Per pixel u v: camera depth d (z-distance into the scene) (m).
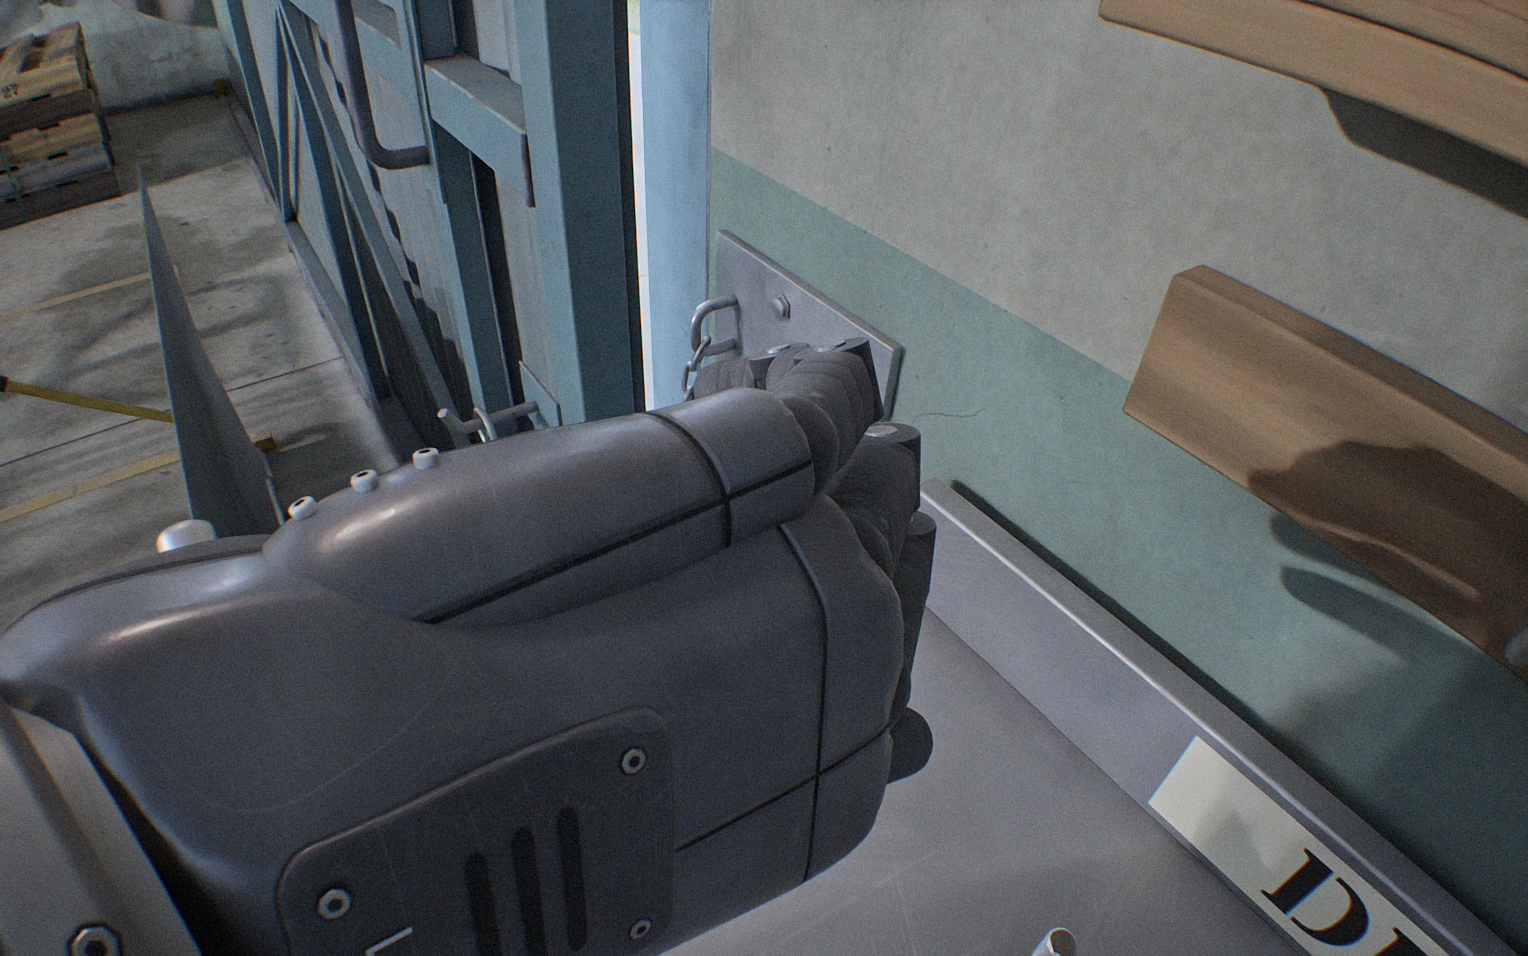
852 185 0.436
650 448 0.092
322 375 2.143
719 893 0.102
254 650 0.068
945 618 0.450
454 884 0.073
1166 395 0.299
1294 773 0.309
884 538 0.117
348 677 0.071
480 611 0.080
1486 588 0.224
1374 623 0.281
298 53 1.276
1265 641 0.322
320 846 0.064
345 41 0.653
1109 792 0.378
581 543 0.085
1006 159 0.349
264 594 0.071
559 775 0.080
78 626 0.064
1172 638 0.362
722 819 0.097
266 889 0.062
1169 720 0.341
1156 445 0.337
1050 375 0.371
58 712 0.059
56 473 1.784
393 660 0.073
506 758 0.076
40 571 1.551
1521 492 0.208
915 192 0.400
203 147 3.532
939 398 0.437
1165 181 0.293
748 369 0.159
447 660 0.076
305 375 2.140
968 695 0.417
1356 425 0.244
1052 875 0.346
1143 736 0.356
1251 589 0.321
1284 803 0.303
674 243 0.622
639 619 0.088
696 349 0.563
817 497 0.109
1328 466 0.256
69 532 1.642
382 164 0.730
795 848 0.109
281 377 2.128
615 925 0.090
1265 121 0.256
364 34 0.830
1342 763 0.308
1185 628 0.354
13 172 2.758
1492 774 0.256
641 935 0.093
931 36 0.358
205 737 0.063
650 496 0.089
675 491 0.091
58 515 1.679
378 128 1.126
